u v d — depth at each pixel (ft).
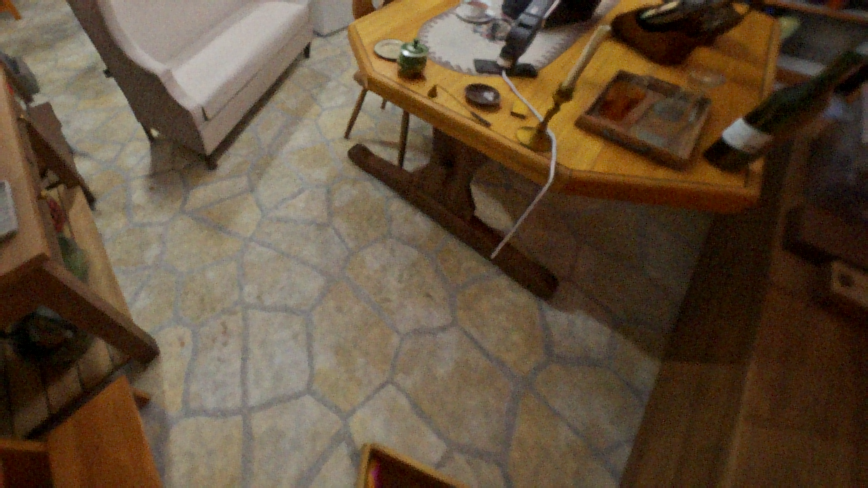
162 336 4.044
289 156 6.118
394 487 3.025
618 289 4.224
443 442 3.267
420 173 4.764
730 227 4.137
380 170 5.395
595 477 3.055
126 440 2.844
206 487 3.109
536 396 3.492
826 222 3.057
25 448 2.620
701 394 2.797
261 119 6.908
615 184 2.514
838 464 2.080
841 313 2.655
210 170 5.946
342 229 4.993
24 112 4.284
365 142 6.299
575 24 4.299
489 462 3.154
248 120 6.901
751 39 3.876
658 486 2.558
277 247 4.826
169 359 3.867
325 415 3.449
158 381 3.718
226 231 5.048
